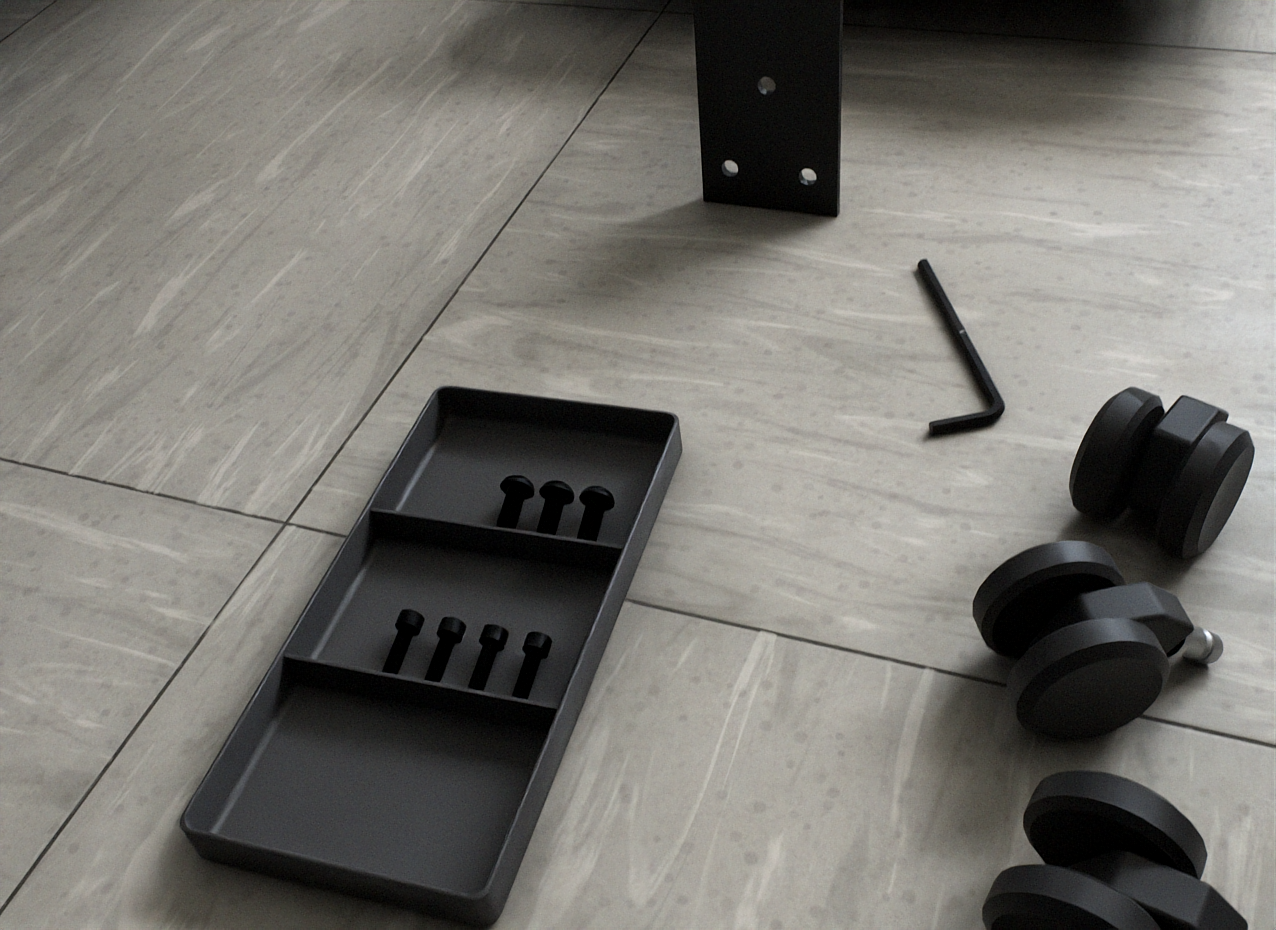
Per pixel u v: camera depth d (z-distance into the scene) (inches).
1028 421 21.56
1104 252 24.40
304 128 31.07
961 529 20.11
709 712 18.32
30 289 27.64
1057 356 22.57
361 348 24.95
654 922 16.26
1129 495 19.30
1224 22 29.64
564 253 26.34
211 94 32.80
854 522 20.46
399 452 21.62
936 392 22.29
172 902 17.21
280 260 27.33
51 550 22.08
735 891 16.42
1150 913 14.10
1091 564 17.02
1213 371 21.88
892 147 27.65
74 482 23.21
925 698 18.07
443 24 34.03
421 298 25.84
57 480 23.30
